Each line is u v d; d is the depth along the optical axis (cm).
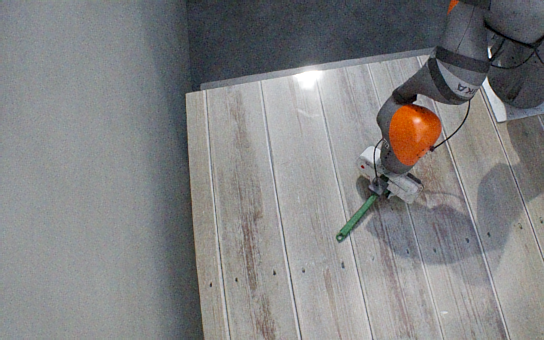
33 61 70.6
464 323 110.6
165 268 123.7
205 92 141.4
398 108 105.0
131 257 99.7
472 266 117.7
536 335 108.9
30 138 65.9
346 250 119.3
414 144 100.3
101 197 90.1
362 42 242.8
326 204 125.3
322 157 131.9
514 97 139.9
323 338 108.5
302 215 123.6
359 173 129.9
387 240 120.8
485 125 138.3
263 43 240.9
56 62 79.5
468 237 121.5
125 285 92.2
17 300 53.7
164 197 138.9
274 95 141.4
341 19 250.1
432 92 94.7
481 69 89.8
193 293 147.8
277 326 109.6
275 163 130.7
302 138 134.7
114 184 99.0
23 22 68.7
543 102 141.4
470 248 120.1
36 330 56.2
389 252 119.3
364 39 243.8
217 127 135.7
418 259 118.5
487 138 136.2
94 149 91.3
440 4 258.0
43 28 75.9
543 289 114.7
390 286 115.0
